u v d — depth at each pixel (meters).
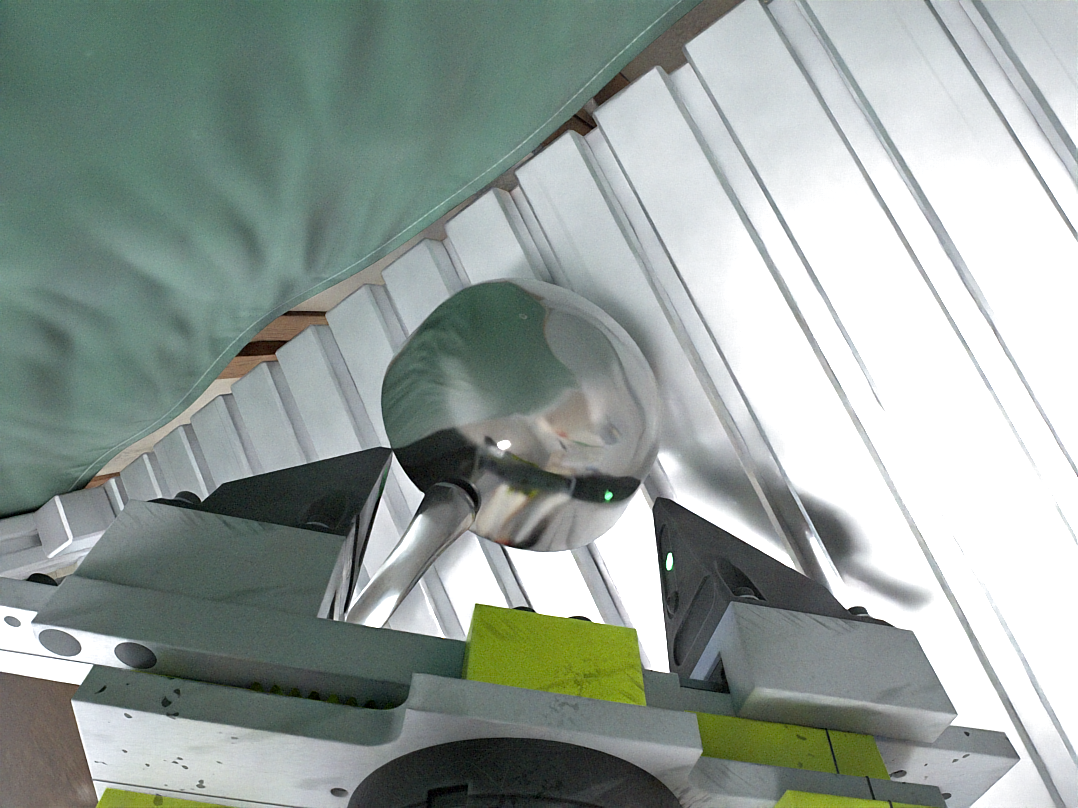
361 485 0.165
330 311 0.291
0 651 0.123
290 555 0.127
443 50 0.172
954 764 0.135
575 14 0.187
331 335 0.304
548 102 0.219
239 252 0.222
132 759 0.104
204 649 0.106
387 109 0.183
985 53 0.189
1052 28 0.172
